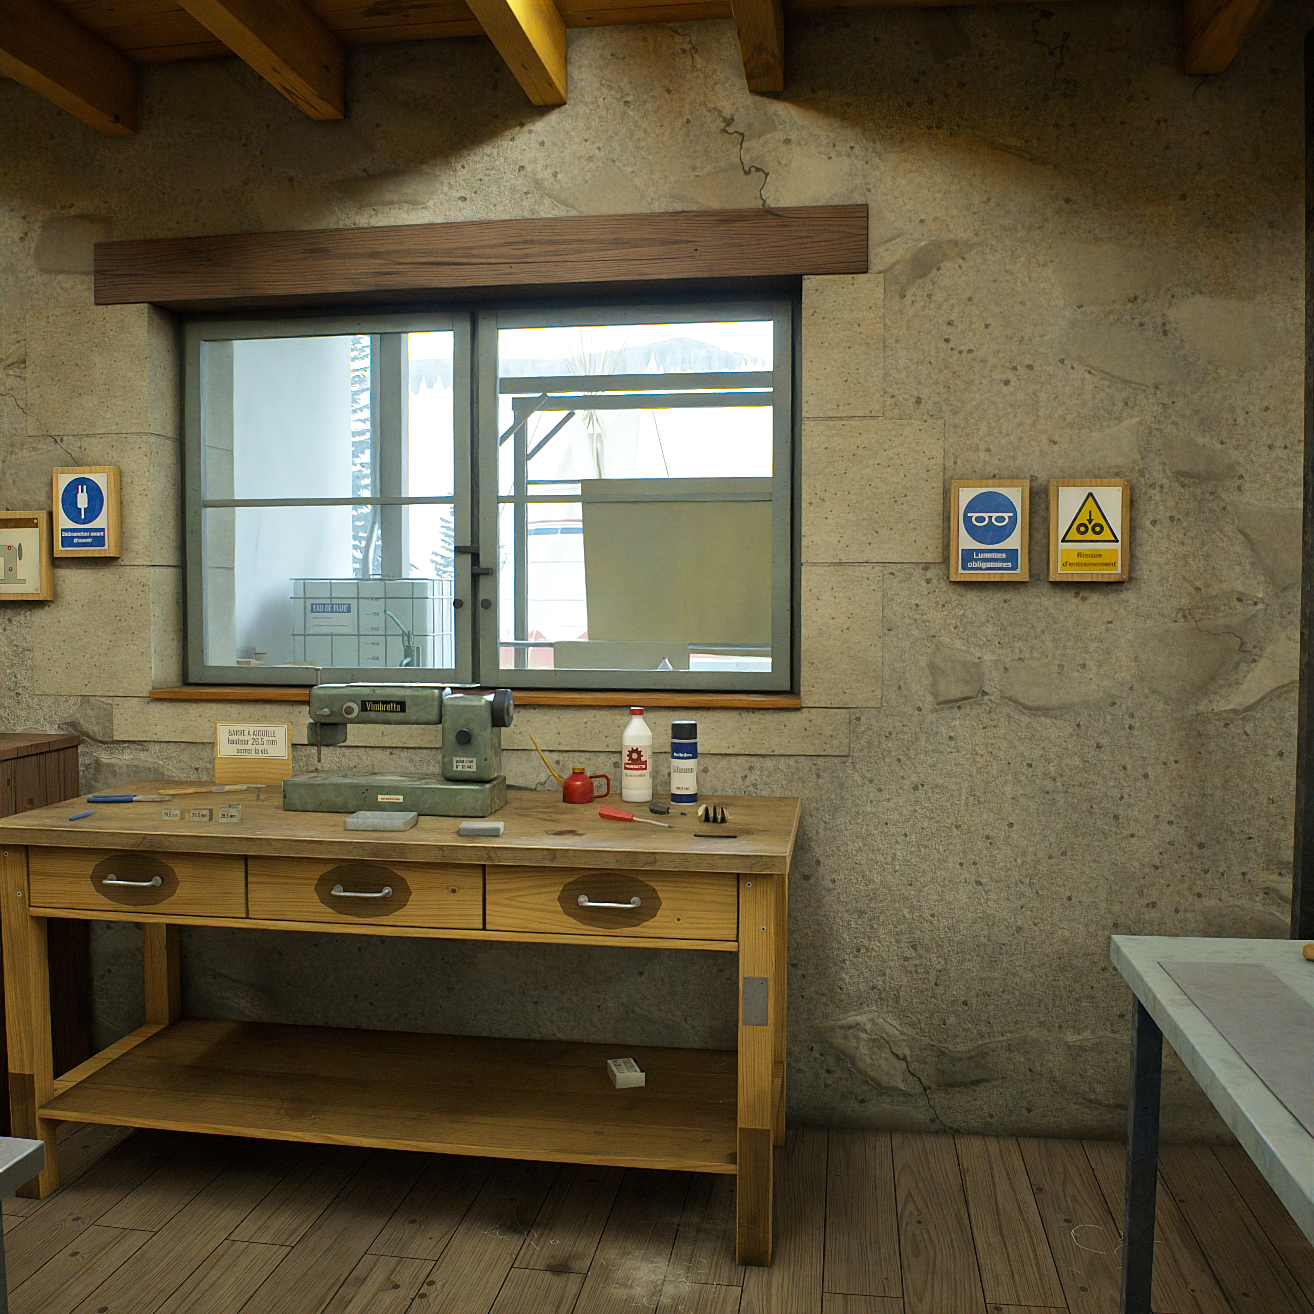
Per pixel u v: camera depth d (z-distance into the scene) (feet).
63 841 9.015
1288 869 10.100
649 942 8.516
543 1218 9.175
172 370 11.771
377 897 8.653
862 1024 10.682
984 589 10.357
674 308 11.068
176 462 11.873
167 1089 9.706
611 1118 9.256
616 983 10.985
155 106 11.232
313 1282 8.263
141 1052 10.480
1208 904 10.209
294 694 11.229
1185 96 9.925
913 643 10.464
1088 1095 10.427
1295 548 9.974
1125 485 10.041
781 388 10.964
